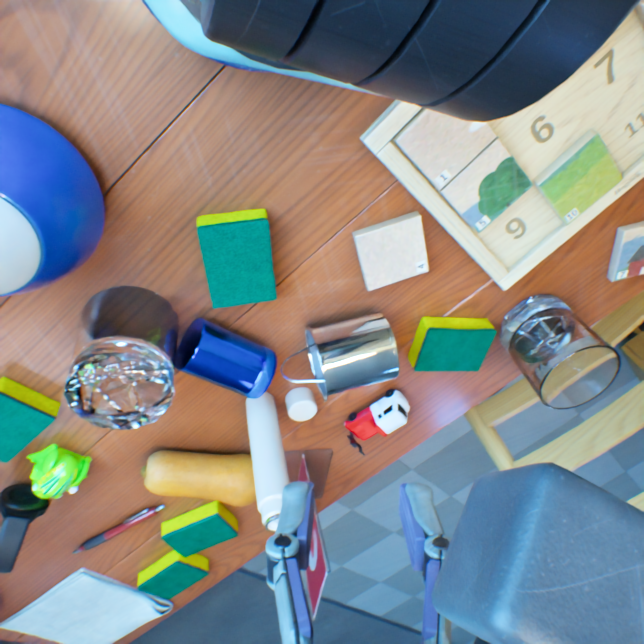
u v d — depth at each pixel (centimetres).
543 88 9.3
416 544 18.9
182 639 244.7
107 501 61.8
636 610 6.4
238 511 68.4
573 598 6.3
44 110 35.9
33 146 33.3
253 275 44.6
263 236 42.5
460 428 190.7
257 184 42.2
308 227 45.5
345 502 204.2
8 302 43.9
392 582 254.3
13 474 56.0
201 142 39.4
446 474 207.0
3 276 32.2
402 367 58.5
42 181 33.2
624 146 46.7
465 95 9.7
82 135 37.4
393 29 8.1
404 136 40.7
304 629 15.1
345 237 46.9
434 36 8.2
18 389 48.5
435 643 15.0
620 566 6.5
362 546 227.4
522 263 51.4
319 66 9.5
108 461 57.8
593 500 6.8
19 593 69.3
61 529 63.2
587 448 79.0
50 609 72.2
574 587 6.4
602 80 42.5
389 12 7.8
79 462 55.4
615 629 6.2
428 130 40.8
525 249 51.4
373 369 48.1
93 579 70.0
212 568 75.5
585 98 43.1
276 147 40.8
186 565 69.4
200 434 58.3
